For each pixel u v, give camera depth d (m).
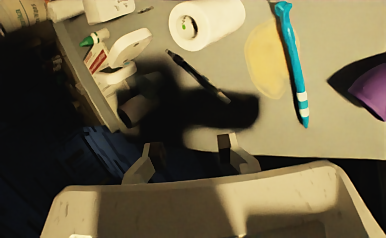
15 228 2.739
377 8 0.121
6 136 4.524
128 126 0.353
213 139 0.350
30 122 5.037
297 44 0.180
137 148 3.560
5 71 0.899
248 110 0.268
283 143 0.261
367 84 0.128
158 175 3.696
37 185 5.043
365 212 0.076
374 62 0.140
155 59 0.323
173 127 0.406
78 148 6.168
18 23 0.324
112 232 0.095
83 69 0.522
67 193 0.118
